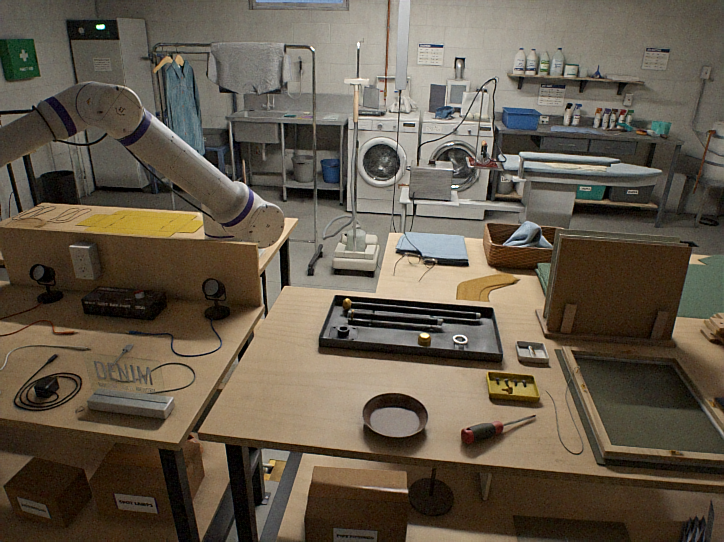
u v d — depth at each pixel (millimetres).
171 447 1109
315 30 5346
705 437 1090
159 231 2266
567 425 1128
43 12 4738
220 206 1620
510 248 2064
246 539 1274
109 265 1678
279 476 2106
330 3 5247
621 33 4992
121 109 1271
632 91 5205
